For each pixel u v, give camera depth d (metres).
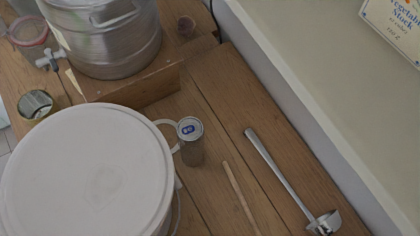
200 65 1.040
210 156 0.922
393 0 0.351
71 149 0.639
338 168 0.854
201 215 0.859
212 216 0.858
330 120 0.343
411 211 0.307
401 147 0.331
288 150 0.929
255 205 0.869
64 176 0.618
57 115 0.672
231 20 1.022
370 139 0.335
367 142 0.333
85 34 0.709
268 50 0.390
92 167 0.625
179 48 1.065
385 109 0.348
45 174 0.620
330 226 0.769
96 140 0.647
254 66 1.023
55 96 0.995
